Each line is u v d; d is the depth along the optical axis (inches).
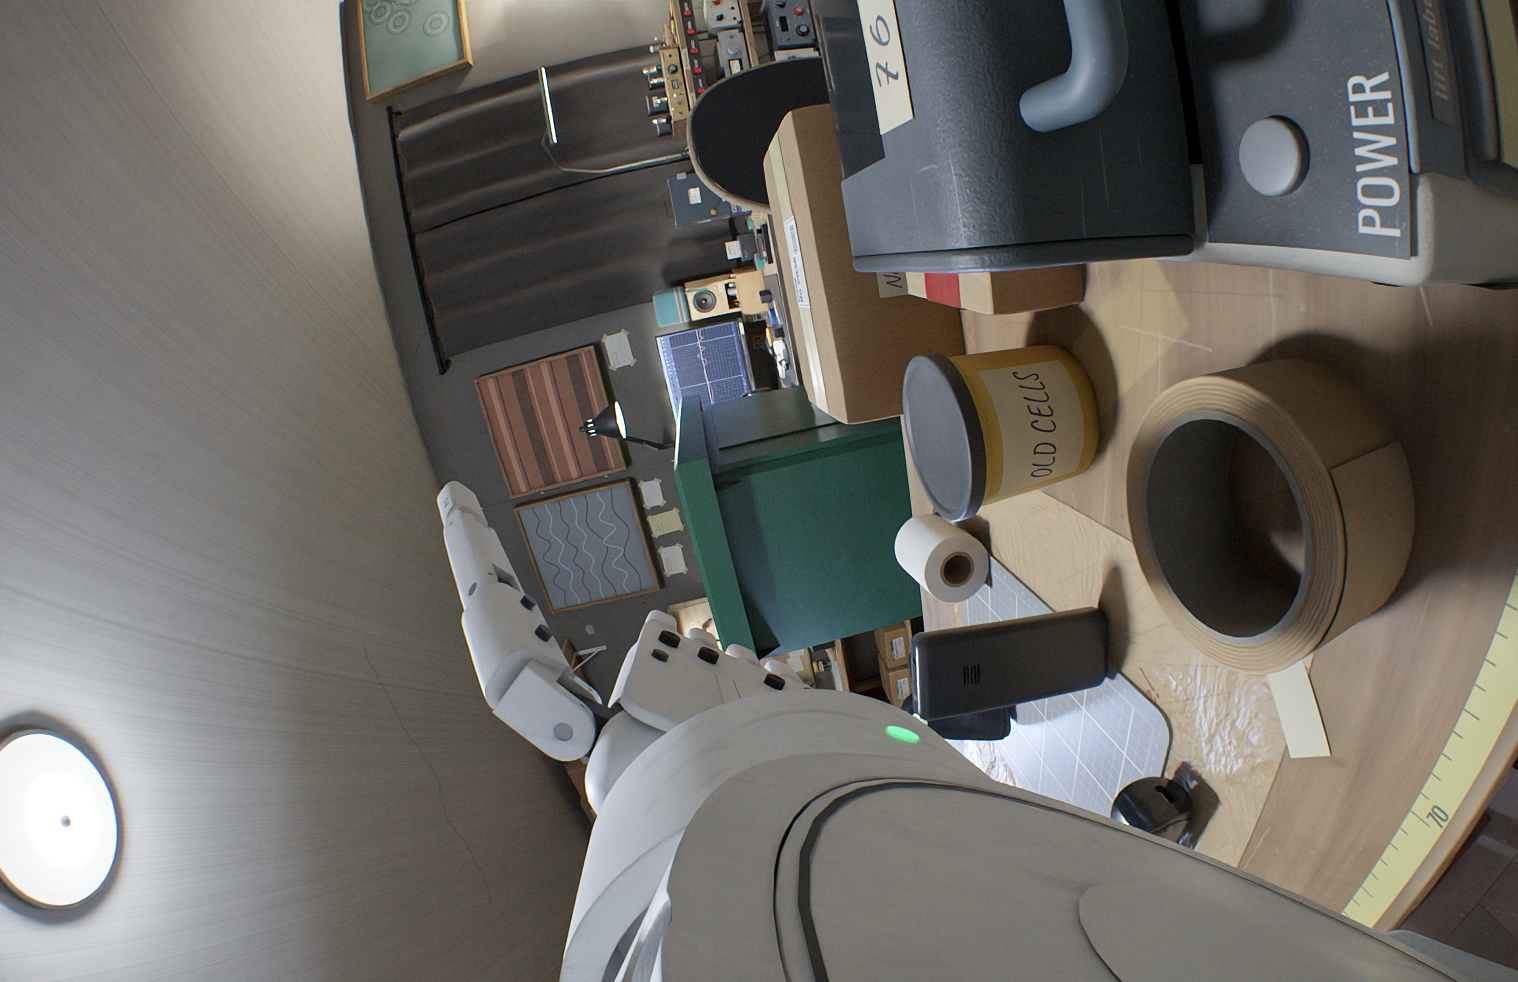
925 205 4.42
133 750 25.76
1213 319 7.90
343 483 68.97
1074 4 2.58
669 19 68.55
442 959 55.82
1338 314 5.58
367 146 77.79
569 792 123.43
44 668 19.05
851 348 16.92
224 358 46.25
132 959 16.85
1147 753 11.73
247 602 45.48
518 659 4.39
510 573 5.98
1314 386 5.58
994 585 19.22
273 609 49.52
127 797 23.45
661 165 94.11
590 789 3.96
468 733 87.60
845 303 16.50
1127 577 11.88
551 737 4.27
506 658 4.32
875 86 4.54
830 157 15.18
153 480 34.53
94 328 27.18
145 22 24.88
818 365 19.38
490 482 102.68
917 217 4.64
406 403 92.12
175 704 32.08
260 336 53.07
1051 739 16.82
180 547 37.09
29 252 18.54
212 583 40.74
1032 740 18.29
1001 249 3.98
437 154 80.91
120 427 30.66
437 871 64.09
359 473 73.63
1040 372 11.70
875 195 5.43
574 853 113.24
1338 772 6.40
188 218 38.92
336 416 69.38
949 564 20.63
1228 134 3.41
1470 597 4.21
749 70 46.24
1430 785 4.65
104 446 28.60
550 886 95.88
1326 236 2.91
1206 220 3.99
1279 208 3.22
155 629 31.93
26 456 19.86
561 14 78.02
